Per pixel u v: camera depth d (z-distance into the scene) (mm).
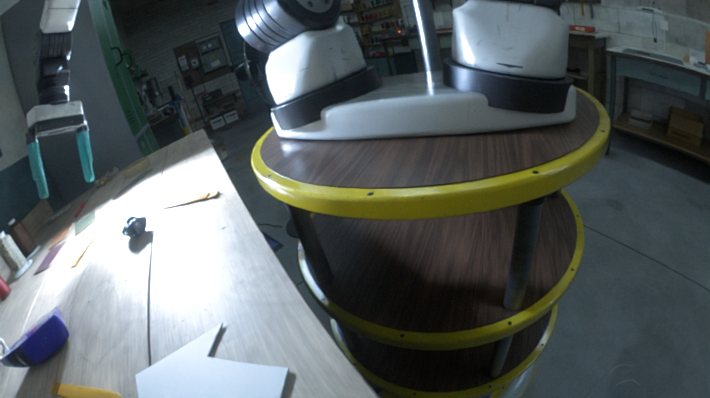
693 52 1030
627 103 1837
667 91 1420
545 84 252
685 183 1192
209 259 297
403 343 372
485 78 275
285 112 387
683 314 645
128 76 1262
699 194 1062
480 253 463
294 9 318
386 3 3691
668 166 1390
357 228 601
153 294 264
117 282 295
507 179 229
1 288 313
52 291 308
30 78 647
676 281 774
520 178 225
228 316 222
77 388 155
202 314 229
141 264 318
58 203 852
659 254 928
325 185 290
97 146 935
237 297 240
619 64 1327
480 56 278
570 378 717
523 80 255
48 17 241
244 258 286
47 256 426
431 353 560
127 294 271
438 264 468
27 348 163
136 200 538
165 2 4088
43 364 181
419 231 549
